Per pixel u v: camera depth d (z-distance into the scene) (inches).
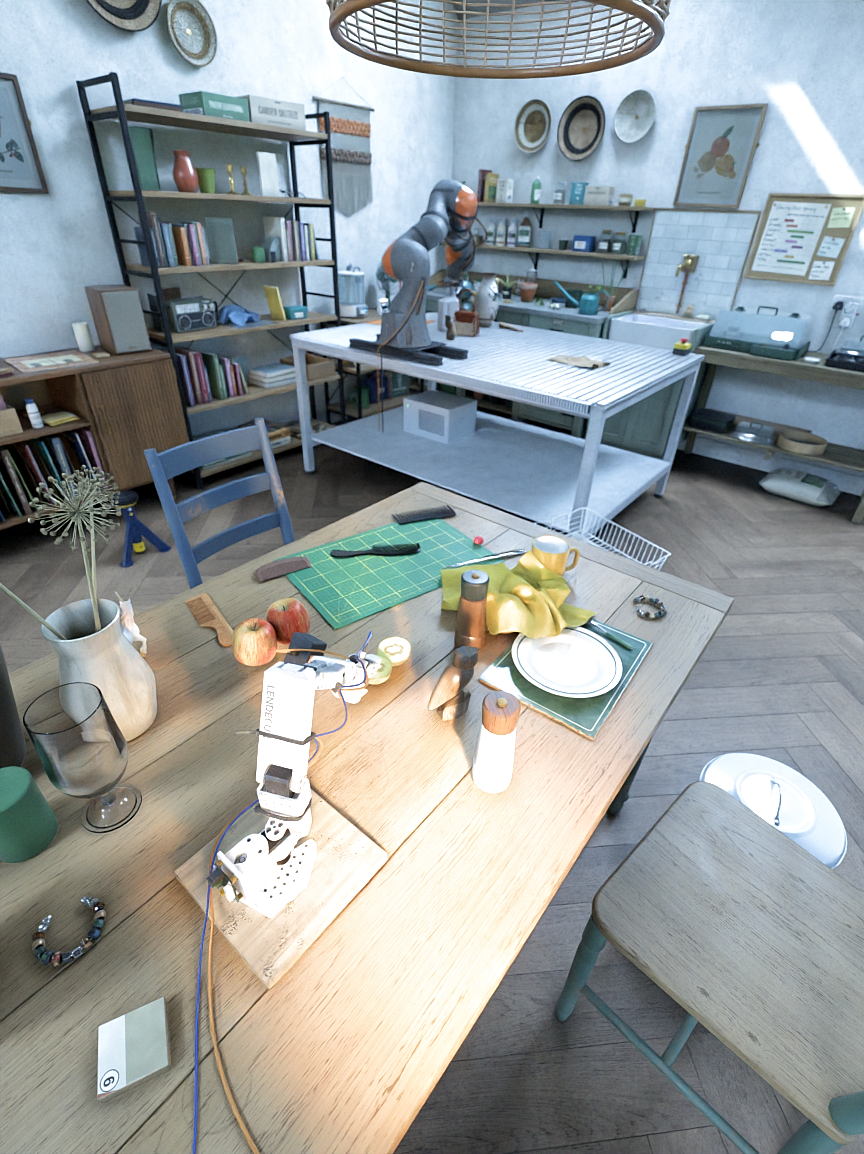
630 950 34.56
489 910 25.39
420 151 160.35
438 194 101.04
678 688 37.91
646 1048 38.92
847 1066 29.90
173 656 38.99
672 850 40.13
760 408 145.20
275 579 47.45
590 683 37.18
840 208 119.47
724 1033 31.09
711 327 136.80
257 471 139.32
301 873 25.43
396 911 25.23
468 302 132.94
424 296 101.97
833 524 124.62
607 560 51.79
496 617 40.35
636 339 139.68
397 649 38.29
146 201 111.90
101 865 26.52
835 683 81.04
